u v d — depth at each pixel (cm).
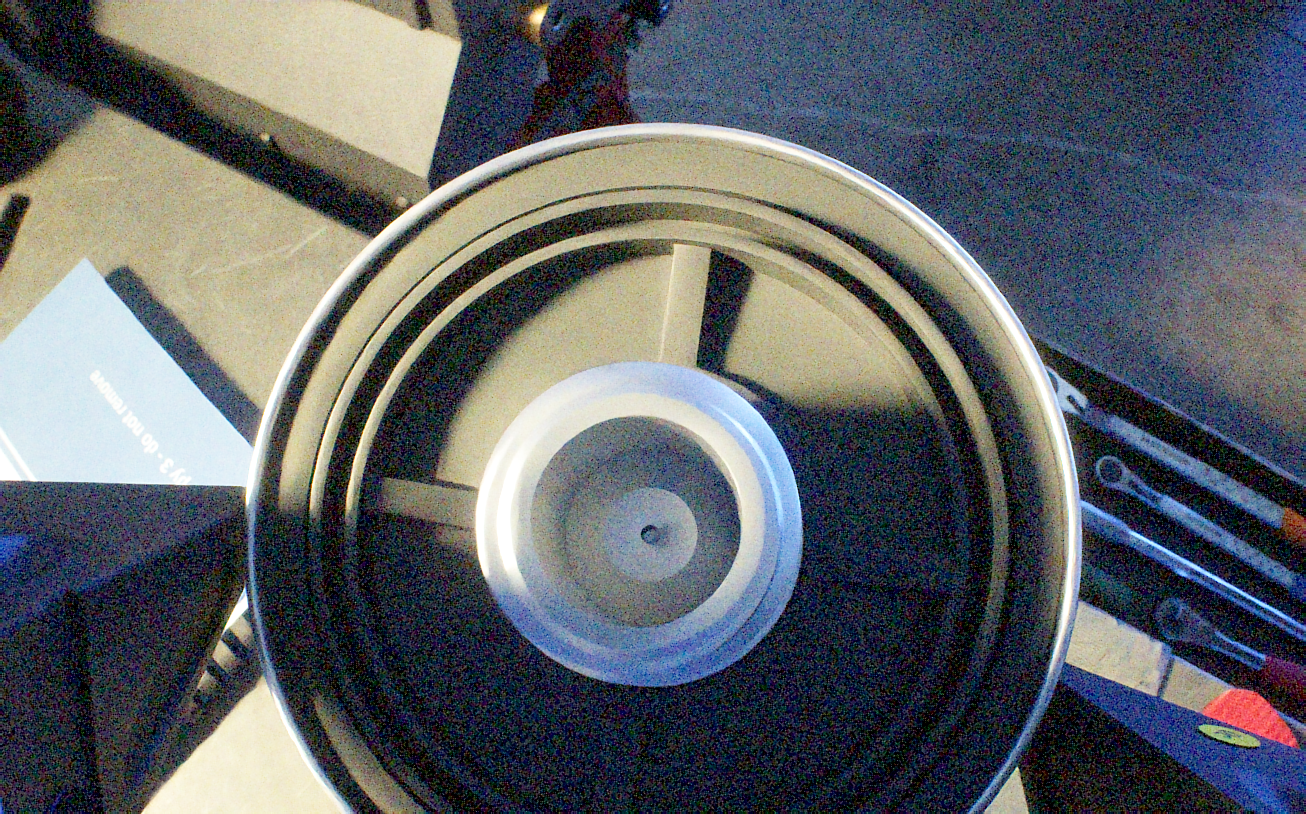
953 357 9.8
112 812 7.5
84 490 9.1
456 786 10.0
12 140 54.6
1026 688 9.7
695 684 9.8
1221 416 137.2
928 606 10.0
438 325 10.2
